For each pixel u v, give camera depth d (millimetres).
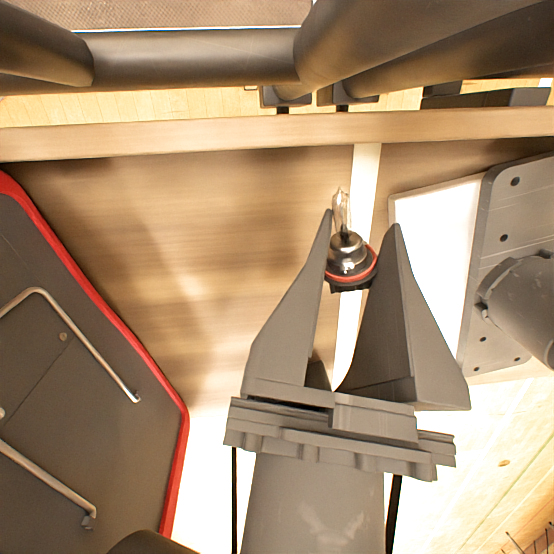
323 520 94
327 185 187
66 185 171
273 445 96
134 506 178
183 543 2753
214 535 2730
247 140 129
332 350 264
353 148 177
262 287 222
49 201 174
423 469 92
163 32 167
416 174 189
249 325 239
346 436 93
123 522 166
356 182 188
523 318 181
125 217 184
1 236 143
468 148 184
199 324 233
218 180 179
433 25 65
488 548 3934
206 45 168
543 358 173
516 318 186
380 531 100
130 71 171
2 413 120
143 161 169
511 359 261
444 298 228
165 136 124
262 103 334
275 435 91
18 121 932
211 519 2547
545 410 2193
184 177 176
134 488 183
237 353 254
